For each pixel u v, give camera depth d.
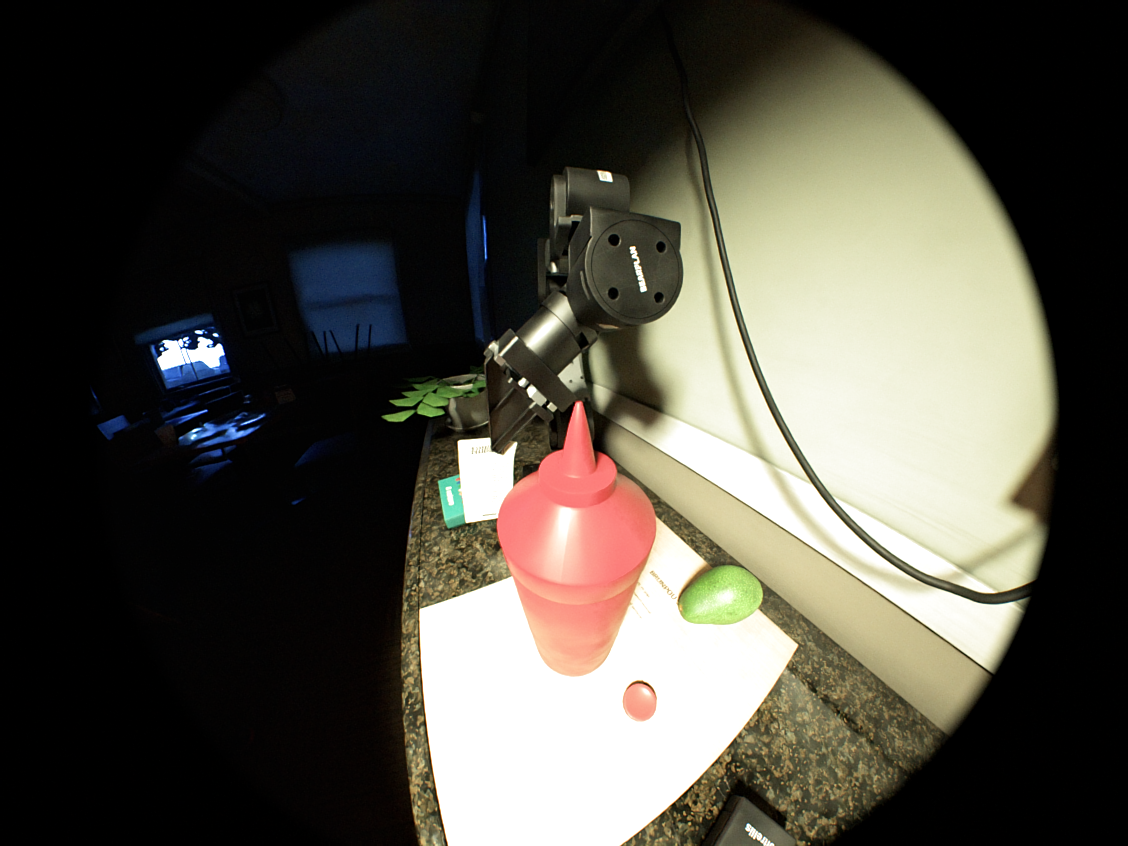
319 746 0.305
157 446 0.568
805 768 0.073
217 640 0.406
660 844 0.055
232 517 0.979
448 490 0.351
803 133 0.098
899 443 0.110
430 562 0.256
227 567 0.688
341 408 2.126
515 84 0.478
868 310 0.113
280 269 1.546
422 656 0.160
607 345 0.425
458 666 0.158
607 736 0.118
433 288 2.484
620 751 0.108
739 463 0.237
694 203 0.207
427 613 0.197
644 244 0.105
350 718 0.405
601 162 0.303
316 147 0.877
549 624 0.100
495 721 0.124
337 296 1.962
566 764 0.101
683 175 0.203
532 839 0.059
